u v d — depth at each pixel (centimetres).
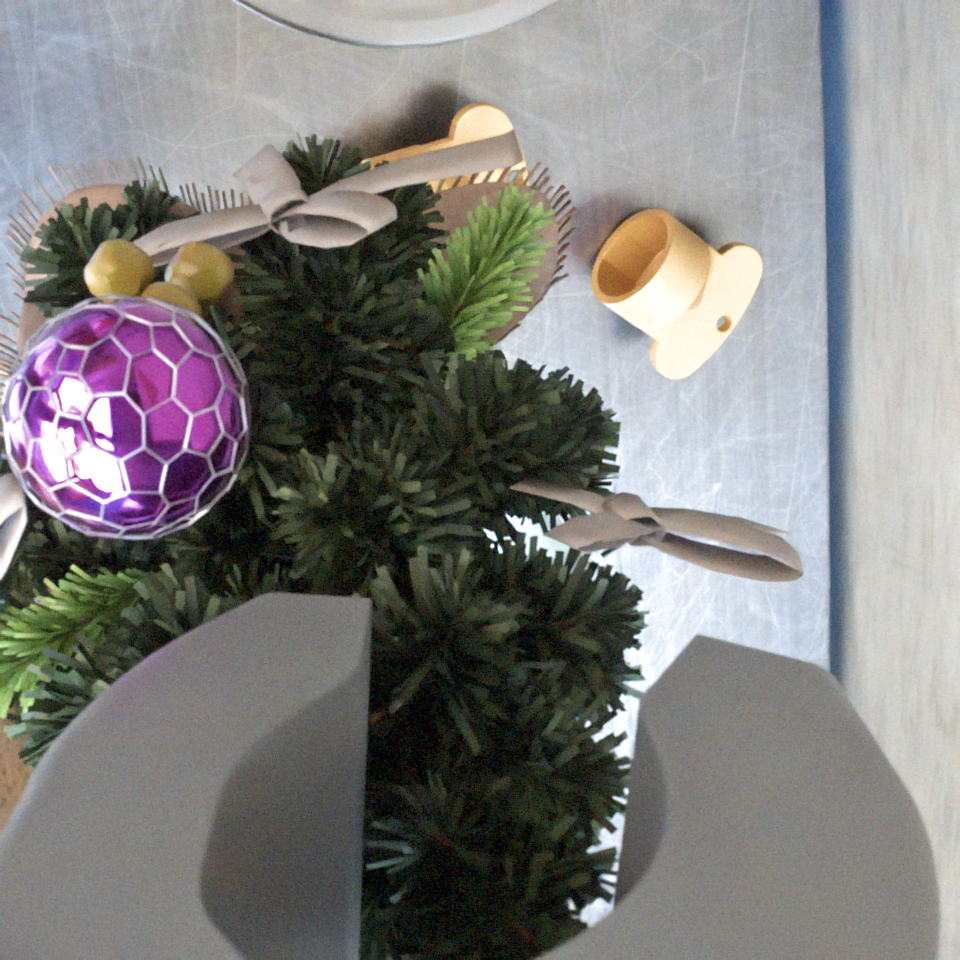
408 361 27.2
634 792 18.0
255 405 24.2
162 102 41.5
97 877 14.2
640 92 46.1
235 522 25.2
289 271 26.6
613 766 23.1
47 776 15.5
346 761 18.4
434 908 20.2
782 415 51.9
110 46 40.5
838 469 55.5
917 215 47.9
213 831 15.1
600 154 46.4
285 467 22.6
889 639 55.2
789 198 49.1
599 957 13.8
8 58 39.7
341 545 23.1
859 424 53.6
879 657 56.1
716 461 51.6
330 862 18.7
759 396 51.3
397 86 43.6
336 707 17.9
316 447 28.4
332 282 26.2
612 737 23.7
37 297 28.4
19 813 15.0
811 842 15.4
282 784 17.1
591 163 46.4
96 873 14.3
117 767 15.7
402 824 20.3
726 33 46.4
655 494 51.3
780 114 47.9
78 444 21.3
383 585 22.3
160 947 13.6
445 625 21.7
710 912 14.3
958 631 51.3
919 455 50.9
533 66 44.7
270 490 24.3
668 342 47.5
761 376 51.1
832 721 18.1
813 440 52.7
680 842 15.2
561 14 44.4
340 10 30.5
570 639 24.3
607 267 47.3
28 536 28.1
